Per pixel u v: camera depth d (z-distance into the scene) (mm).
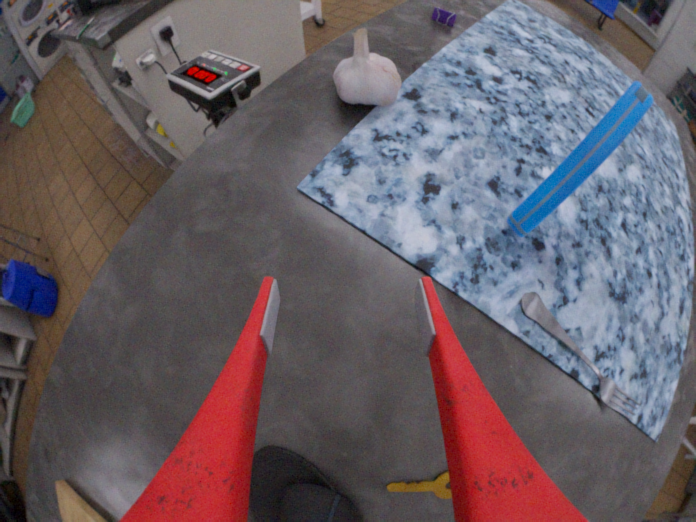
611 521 128
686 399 164
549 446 169
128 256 210
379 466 168
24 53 1474
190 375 183
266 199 227
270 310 98
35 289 1008
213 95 406
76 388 169
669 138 297
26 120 1830
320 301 203
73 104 1813
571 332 194
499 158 242
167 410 174
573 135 261
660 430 155
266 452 165
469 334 198
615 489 143
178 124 829
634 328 194
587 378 182
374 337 196
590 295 204
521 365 190
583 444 166
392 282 208
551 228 222
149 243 214
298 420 178
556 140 255
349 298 204
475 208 225
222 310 199
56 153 1597
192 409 176
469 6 357
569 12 2741
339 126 251
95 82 855
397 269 211
